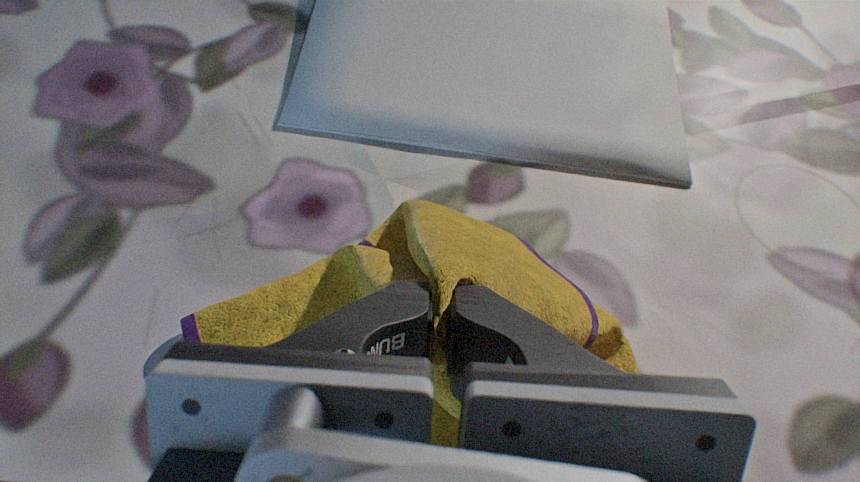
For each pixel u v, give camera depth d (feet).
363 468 0.261
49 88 1.075
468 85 1.149
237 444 0.328
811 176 1.117
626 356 0.841
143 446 0.759
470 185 1.036
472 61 1.182
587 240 0.993
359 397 0.317
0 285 0.861
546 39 1.232
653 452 0.323
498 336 0.465
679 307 0.938
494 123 1.107
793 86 1.256
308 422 0.295
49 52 1.125
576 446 0.323
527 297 0.667
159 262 0.903
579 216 1.019
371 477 0.239
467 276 0.562
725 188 1.083
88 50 1.136
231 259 0.916
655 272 0.970
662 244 1.002
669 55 1.241
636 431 0.319
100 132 1.030
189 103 1.085
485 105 1.128
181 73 1.124
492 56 1.195
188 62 1.142
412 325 0.483
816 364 0.904
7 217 0.923
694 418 0.316
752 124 1.181
